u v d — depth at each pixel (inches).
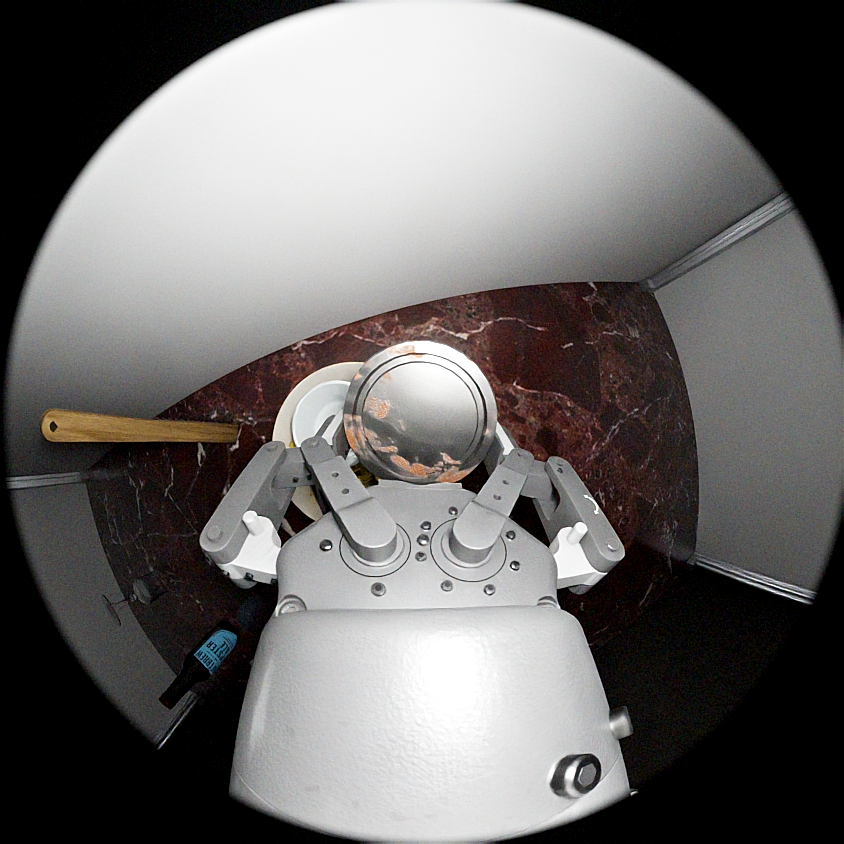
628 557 13.27
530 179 5.10
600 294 14.38
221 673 9.00
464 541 2.12
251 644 10.10
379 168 4.08
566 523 3.08
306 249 6.17
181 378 9.03
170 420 6.98
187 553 10.22
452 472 4.94
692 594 14.92
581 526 2.61
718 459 12.17
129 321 3.80
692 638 9.32
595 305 14.21
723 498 11.39
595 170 4.26
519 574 2.08
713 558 11.44
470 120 2.88
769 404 6.13
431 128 3.07
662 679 7.61
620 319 14.43
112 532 8.69
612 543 2.24
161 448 10.55
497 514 2.48
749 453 8.52
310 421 9.51
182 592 9.70
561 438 13.15
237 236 4.26
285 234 5.15
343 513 2.28
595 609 12.75
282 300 8.17
